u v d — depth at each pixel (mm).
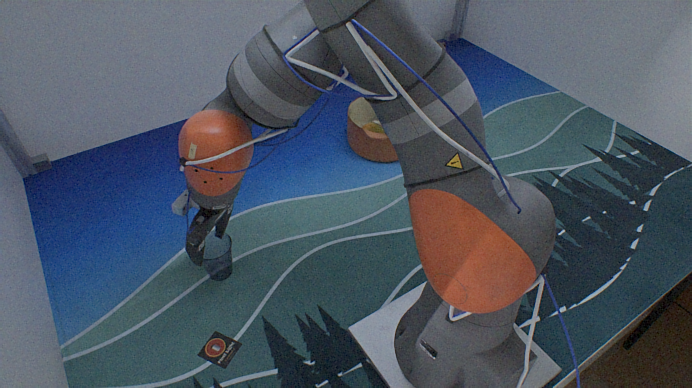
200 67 1483
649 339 1926
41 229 1194
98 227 1202
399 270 1117
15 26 1143
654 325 1974
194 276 1095
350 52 560
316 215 1246
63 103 1314
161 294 1057
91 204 1263
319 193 1309
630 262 1146
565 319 1026
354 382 915
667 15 1343
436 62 576
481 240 596
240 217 1236
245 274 1101
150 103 1460
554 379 926
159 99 1469
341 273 1108
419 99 586
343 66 648
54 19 1181
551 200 1304
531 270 627
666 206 1293
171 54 1405
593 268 1131
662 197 1320
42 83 1253
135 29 1304
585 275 1115
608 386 1778
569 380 1562
